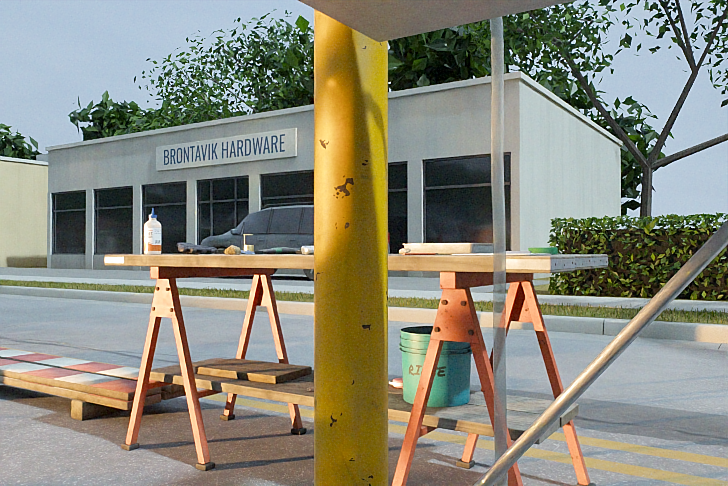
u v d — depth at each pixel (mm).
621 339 208
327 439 334
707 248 195
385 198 346
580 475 2153
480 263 1712
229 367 2598
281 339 2899
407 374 2111
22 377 3373
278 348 2888
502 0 264
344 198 332
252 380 2469
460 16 282
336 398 332
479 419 1904
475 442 2376
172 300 2459
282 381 2448
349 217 331
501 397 2190
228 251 2345
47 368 3513
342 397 331
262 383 2427
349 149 332
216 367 2598
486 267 1702
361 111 334
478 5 269
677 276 199
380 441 338
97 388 3026
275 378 2413
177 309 2465
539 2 266
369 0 264
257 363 2690
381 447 338
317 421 340
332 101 335
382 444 339
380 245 339
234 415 3079
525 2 266
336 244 333
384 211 344
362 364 332
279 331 2904
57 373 3368
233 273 2779
